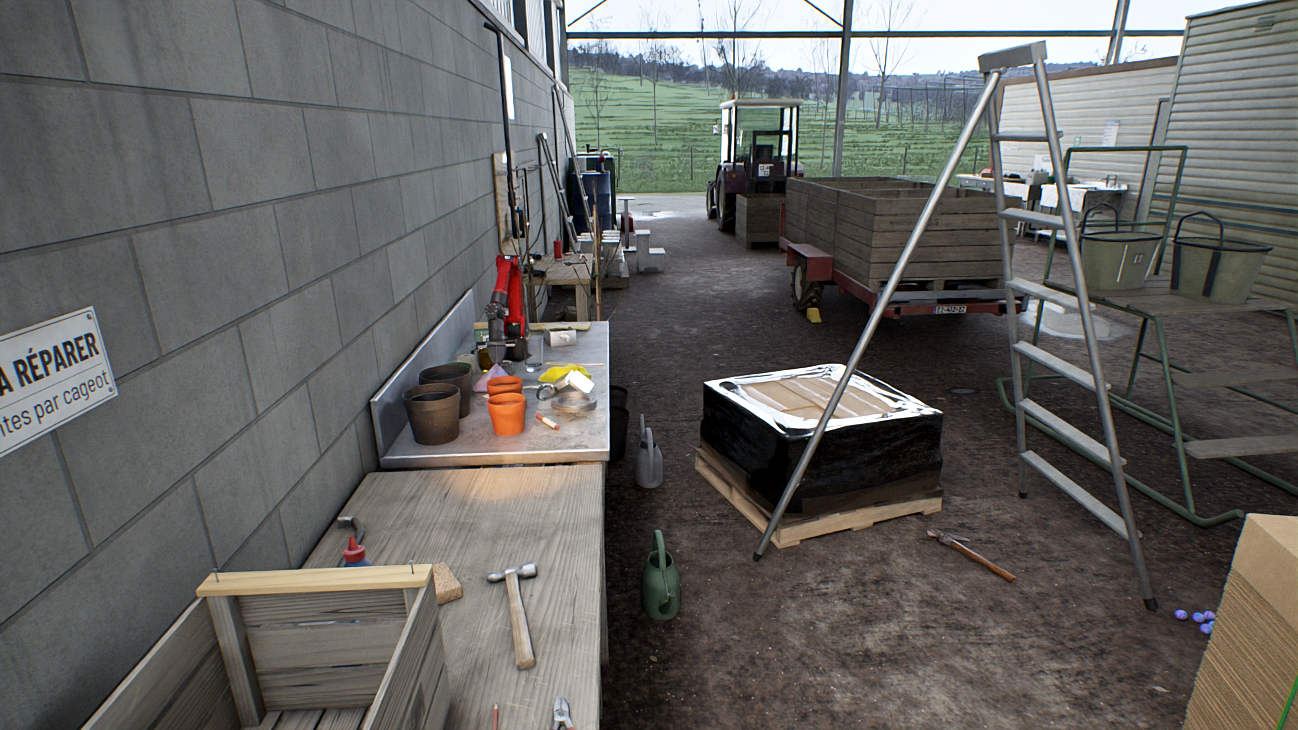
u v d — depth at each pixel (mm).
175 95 1213
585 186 10818
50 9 945
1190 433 4366
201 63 1295
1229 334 6432
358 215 2077
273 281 1542
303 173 1712
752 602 2843
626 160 37984
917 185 7681
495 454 2164
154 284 1141
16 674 857
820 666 2499
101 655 997
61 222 952
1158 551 3154
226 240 1359
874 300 5805
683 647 2598
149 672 935
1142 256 3934
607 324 3610
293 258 1643
